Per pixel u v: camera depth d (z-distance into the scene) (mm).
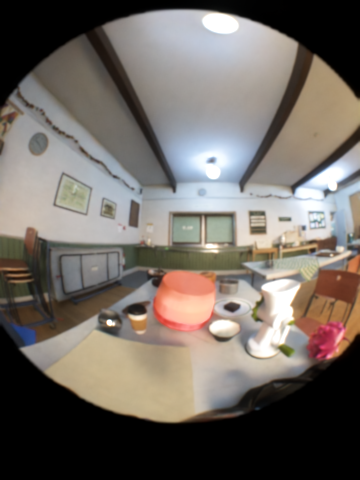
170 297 369
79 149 1596
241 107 1349
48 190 1133
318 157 1818
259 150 2206
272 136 1605
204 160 2953
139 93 1168
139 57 572
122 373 94
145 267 3910
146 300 577
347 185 2246
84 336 192
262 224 3653
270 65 461
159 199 4288
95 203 2200
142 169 3388
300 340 133
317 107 679
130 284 2491
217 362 169
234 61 599
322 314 569
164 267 3840
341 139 867
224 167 3200
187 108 1506
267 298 217
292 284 230
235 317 378
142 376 100
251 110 1357
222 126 1830
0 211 356
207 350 226
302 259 1233
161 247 3976
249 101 1197
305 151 1842
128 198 3494
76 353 95
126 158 2809
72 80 528
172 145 2434
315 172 2290
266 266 1100
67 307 956
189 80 1002
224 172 3462
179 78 971
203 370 144
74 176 1610
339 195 2905
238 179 3808
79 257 1530
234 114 1519
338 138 914
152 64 718
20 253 625
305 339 124
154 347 214
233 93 1127
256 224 3685
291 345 135
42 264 953
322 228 3175
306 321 378
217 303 530
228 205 3949
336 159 1343
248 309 426
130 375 95
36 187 917
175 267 3797
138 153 2656
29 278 480
